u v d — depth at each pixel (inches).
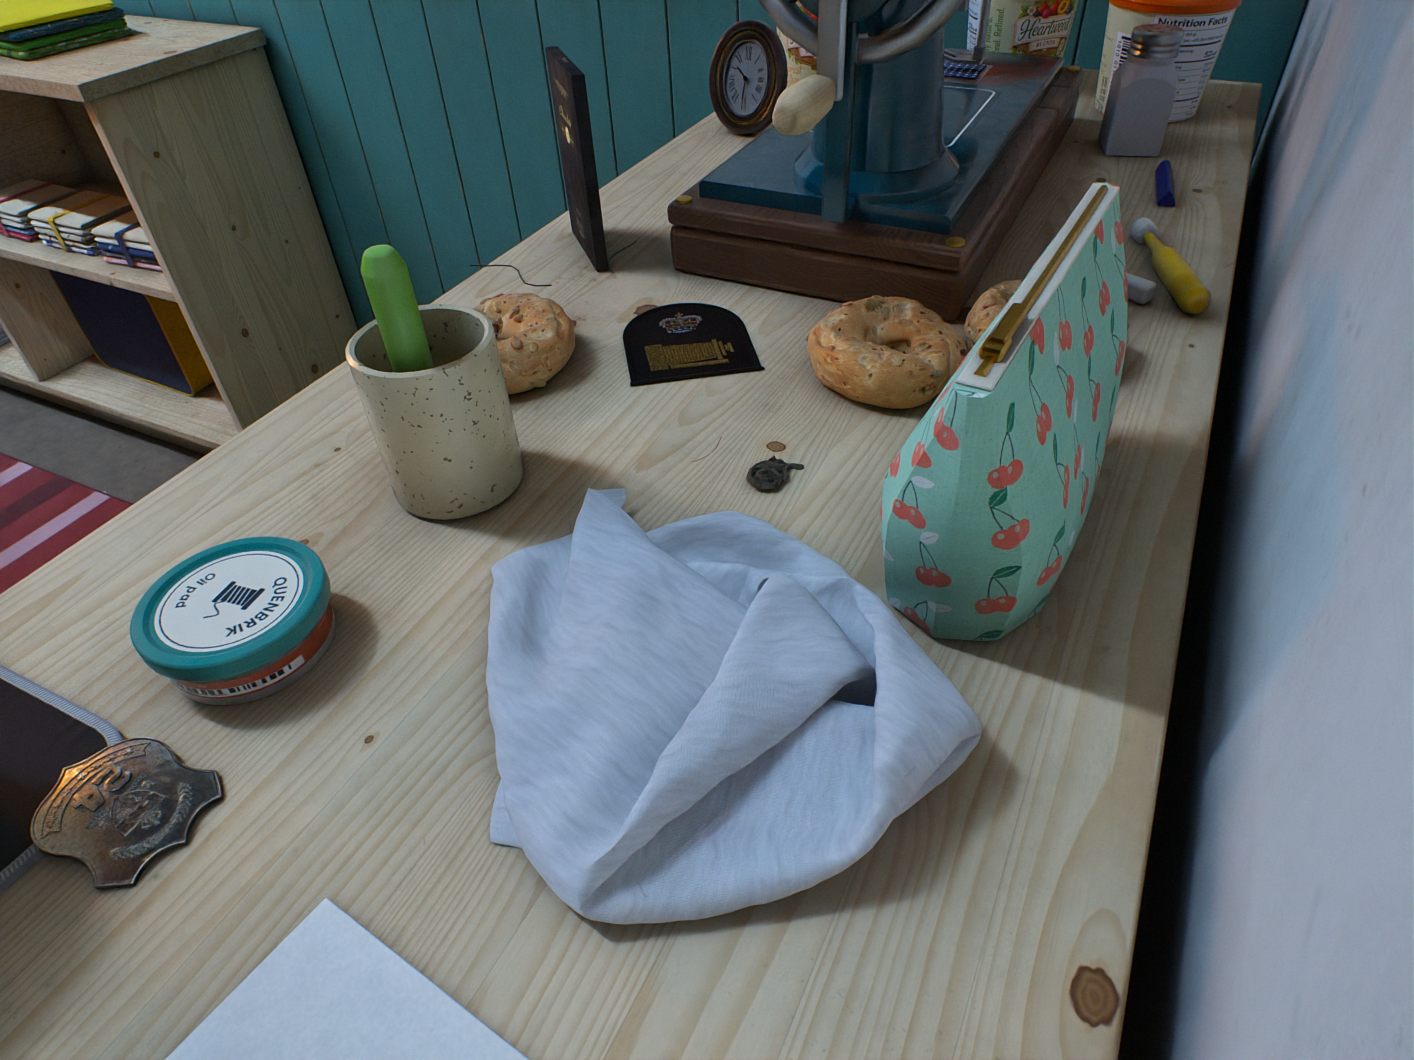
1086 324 14.57
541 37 53.31
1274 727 11.08
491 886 12.11
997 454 12.03
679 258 25.37
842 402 20.48
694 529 16.53
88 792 13.11
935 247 21.91
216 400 77.78
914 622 15.35
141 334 75.53
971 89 29.55
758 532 16.25
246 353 68.07
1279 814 9.91
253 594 14.89
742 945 11.39
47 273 79.27
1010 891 11.78
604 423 20.22
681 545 16.63
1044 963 11.08
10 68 56.06
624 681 13.45
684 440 19.61
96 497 74.27
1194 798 14.30
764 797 12.39
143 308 72.74
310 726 14.23
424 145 62.12
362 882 12.23
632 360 22.13
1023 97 28.71
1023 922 11.47
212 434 73.88
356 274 73.50
